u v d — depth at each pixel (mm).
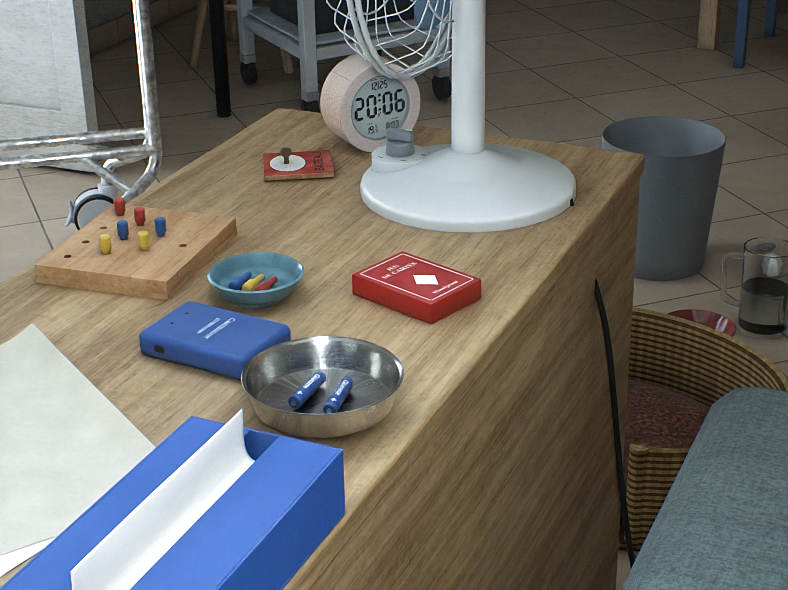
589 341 1498
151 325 1182
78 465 1031
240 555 849
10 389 1132
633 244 1607
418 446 1075
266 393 1103
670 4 5020
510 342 1249
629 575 1172
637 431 2346
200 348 1148
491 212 1402
